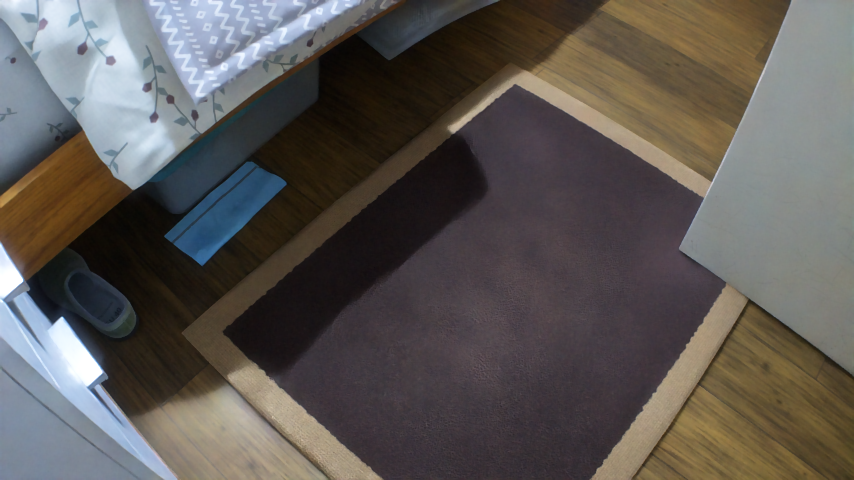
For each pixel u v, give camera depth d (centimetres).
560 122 134.5
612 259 115.9
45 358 53.8
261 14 81.4
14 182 83.2
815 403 99.8
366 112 136.5
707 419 99.2
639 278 113.7
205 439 96.8
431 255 116.0
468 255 116.1
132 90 76.5
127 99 76.3
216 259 115.7
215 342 105.4
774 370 103.7
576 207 122.4
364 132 133.2
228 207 121.9
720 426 98.4
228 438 97.1
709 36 156.1
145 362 103.9
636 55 149.5
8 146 78.4
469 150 129.7
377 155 129.7
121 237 118.2
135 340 106.1
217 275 113.8
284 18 83.7
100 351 104.6
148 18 76.4
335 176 126.6
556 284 112.9
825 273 93.6
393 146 131.1
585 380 102.9
